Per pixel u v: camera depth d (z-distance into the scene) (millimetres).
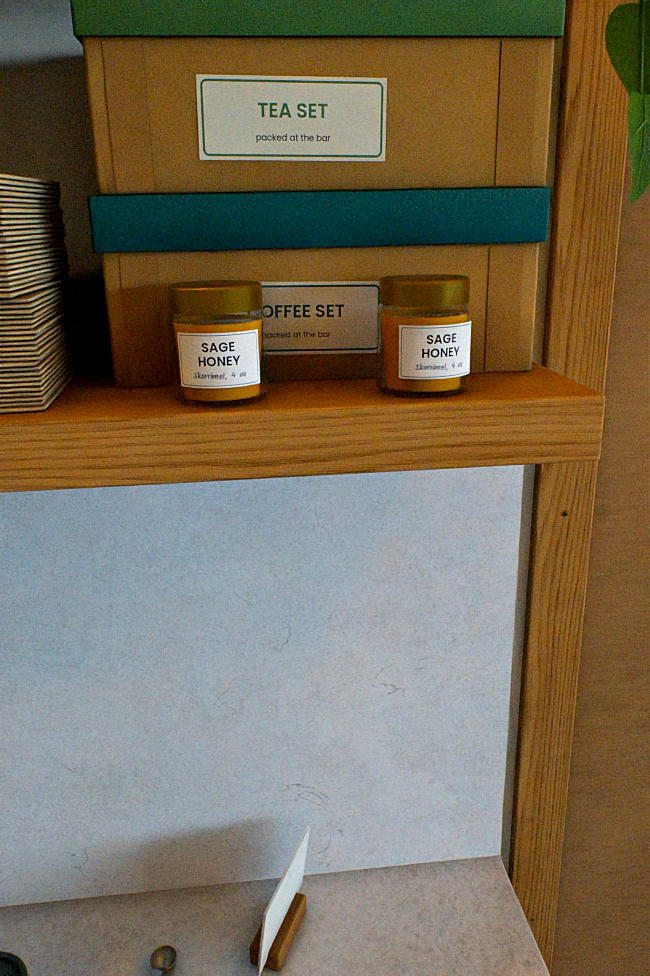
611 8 663
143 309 496
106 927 853
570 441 472
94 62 452
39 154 662
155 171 473
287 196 481
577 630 850
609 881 986
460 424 461
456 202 493
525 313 524
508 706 873
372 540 792
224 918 861
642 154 511
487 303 519
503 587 826
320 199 484
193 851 887
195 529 768
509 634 844
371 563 800
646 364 779
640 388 786
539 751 894
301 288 502
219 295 433
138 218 476
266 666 824
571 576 828
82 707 815
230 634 808
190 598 790
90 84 455
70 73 646
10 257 424
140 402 471
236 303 438
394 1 456
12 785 835
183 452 448
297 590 800
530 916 971
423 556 804
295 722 849
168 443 445
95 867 879
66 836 862
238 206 480
